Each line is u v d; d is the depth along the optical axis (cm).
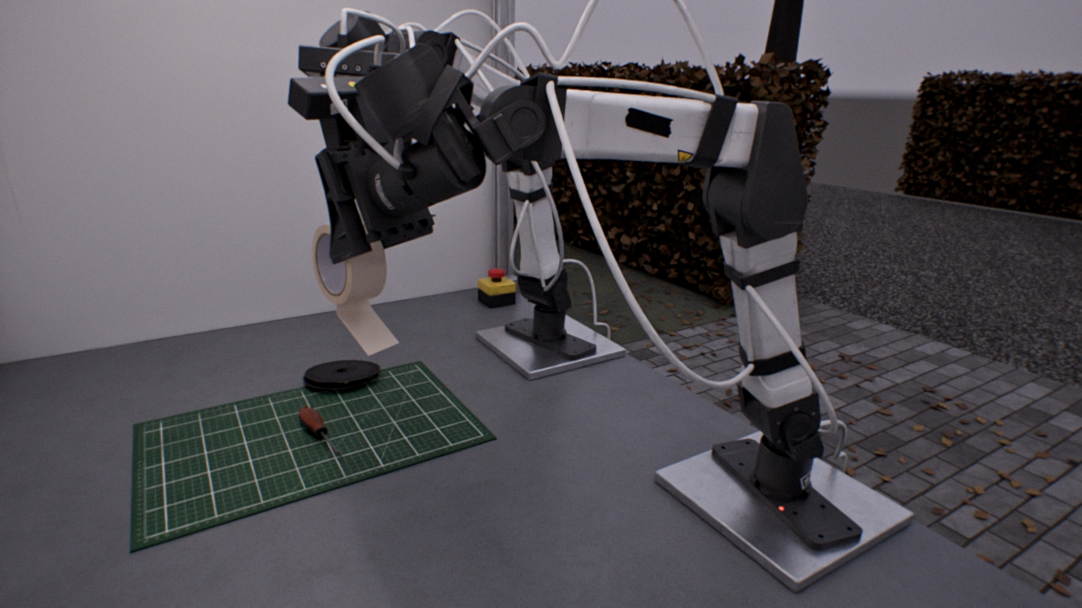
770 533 67.5
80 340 112.1
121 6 100.2
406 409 94.2
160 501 72.6
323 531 68.7
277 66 114.4
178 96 108.0
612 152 52.9
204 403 95.4
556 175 550.7
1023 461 238.7
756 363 64.5
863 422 264.3
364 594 60.4
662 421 92.9
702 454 81.9
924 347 344.0
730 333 358.4
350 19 71.6
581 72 481.5
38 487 75.2
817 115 388.7
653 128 52.9
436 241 142.7
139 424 88.7
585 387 103.0
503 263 149.6
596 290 429.6
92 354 111.5
